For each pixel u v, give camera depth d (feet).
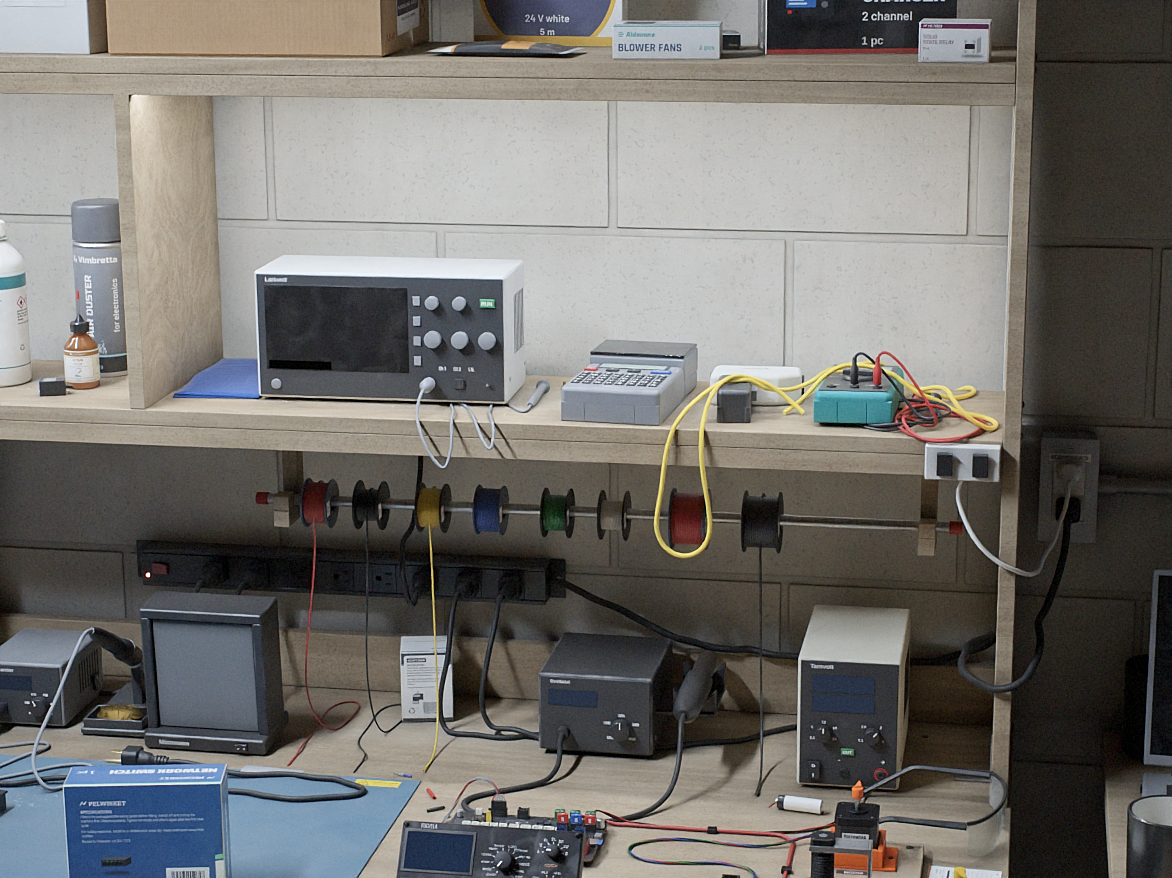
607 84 8.041
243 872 7.882
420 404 8.665
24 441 9.711
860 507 9.161
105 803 7.546
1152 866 7.480
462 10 8.985
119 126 8.378
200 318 9.152
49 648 9.311
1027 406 8.956
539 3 8.626
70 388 8.956
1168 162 8.659
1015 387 8.036
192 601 8.935
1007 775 8.359
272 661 8.937
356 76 8.192
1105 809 8.538
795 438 8.211
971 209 8.834
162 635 8.907
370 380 8.653
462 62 8.110
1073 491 8.842
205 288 9.195
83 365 8.906
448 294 8.531
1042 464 8.843
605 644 9.146
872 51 8.240
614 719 8.818
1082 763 9.254
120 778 7.583
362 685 9.595
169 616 8.857
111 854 7.587
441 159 9.132
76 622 9.754
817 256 8.964
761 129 8.891
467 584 9.288
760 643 8.765
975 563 9.131
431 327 8.570
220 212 9.339
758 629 9.349
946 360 8.970
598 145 9.013
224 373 9.112
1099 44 8.606
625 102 8.957
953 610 9.189
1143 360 8.840
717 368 8.676
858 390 8.252
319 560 9.485
